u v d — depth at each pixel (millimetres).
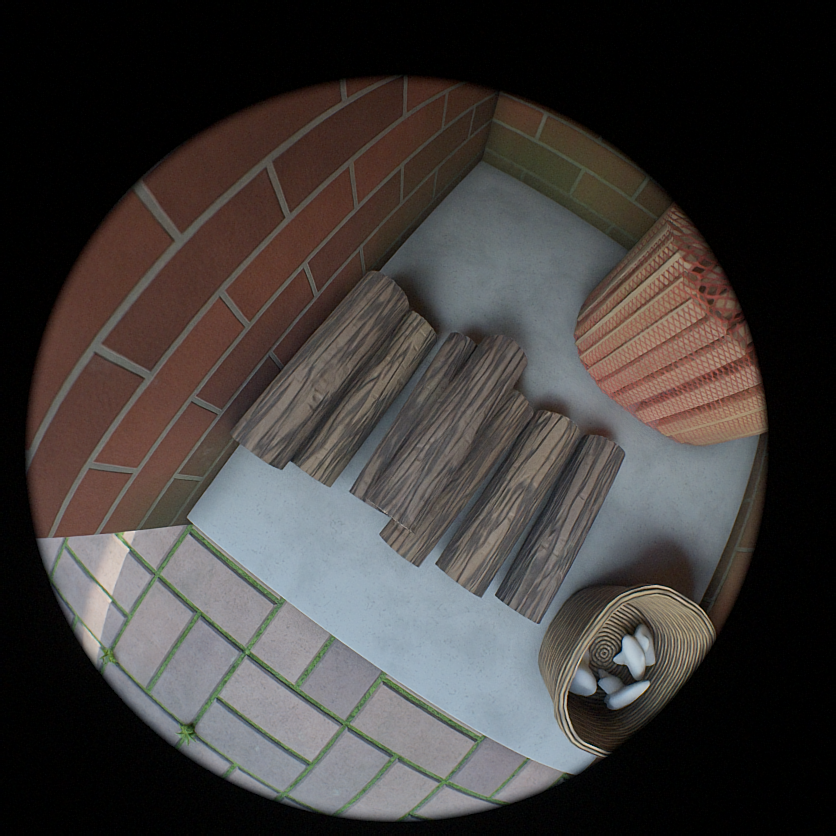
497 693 494
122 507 371
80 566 553
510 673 500
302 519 533
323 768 505
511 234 624
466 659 503
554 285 607
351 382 471
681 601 394
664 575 526
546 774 506
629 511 543
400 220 546
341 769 506
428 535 457
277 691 527
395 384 503
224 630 547
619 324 469
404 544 448
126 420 306
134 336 260
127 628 536
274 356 483
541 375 577
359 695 530
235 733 512
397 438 473
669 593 395
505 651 505
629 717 439
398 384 507
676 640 456
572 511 468
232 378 427
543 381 576
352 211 418
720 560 529
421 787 503
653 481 551
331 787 499
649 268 389
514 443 558
